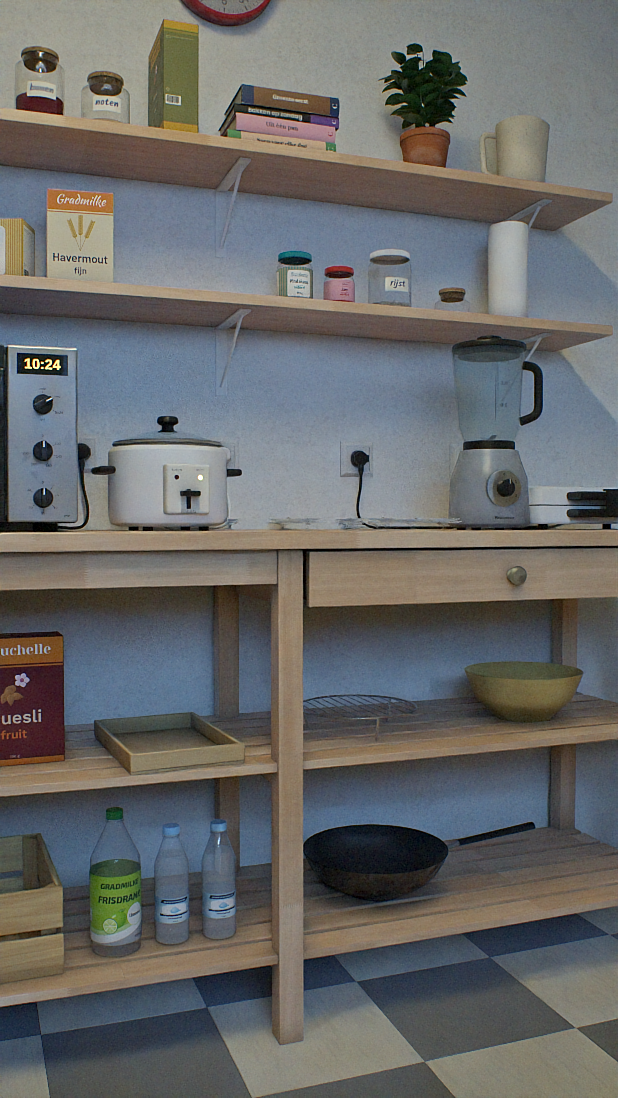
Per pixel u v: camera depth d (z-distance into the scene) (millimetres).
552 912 1833
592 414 2391
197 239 2037
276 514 2114
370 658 2200
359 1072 1556
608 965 1933
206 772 1591
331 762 1667
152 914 1814
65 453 1528
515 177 2120
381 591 1672
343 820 2188
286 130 1891
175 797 2053
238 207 2066
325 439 2149
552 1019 1721
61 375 1522
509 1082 1524
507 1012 1749
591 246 2378
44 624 1950
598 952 1993
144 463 1699
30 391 1507
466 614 2283
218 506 1762
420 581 1697
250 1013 1749
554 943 2040
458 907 1849
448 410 2252
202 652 2065
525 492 1867
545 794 2373
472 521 1847
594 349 2388
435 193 2069
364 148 2163
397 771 2231
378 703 2210
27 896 1543
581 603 2394
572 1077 1535
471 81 2252
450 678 2272
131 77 1980
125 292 1757
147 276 2003
